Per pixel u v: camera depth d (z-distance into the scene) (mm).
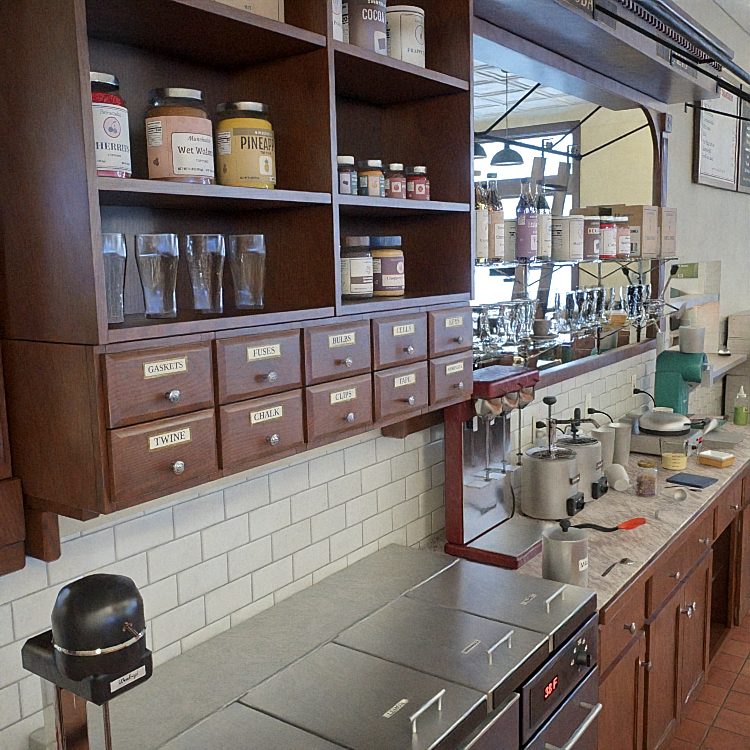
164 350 1344
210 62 1736
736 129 5542
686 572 2874
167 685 1670
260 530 1998
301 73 1680
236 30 1497
